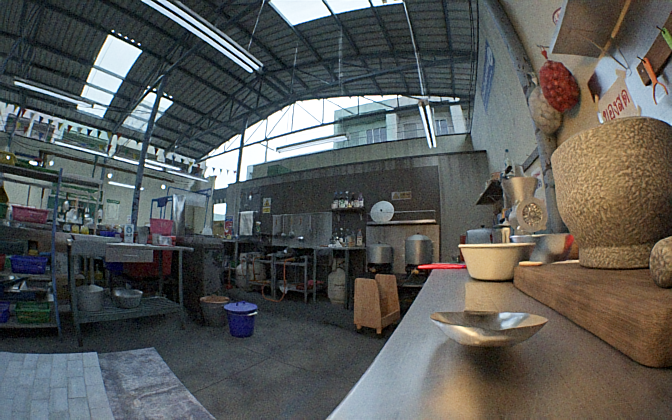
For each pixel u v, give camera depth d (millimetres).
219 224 7433
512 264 300
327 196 4091
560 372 64
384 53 3930
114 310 1349
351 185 3917
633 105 293
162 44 3335
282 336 2027
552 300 148
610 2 167
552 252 379
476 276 345
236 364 1400
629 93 294
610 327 66
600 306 80
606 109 440
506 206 1106
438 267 558
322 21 3454
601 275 117
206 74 4964
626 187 104
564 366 67
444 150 4691
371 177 3780
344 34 3629
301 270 4163
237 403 965
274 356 1602
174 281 2334
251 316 1966
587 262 161
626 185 103
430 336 138
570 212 175
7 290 677
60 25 1547
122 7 2216
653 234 87
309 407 1010
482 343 77
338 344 1900
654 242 87
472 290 237
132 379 828
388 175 3660
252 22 3561
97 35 2436
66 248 1322
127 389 728
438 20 2859
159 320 1937
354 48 4002
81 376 583
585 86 531
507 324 122
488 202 2685
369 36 3679
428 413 63
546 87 677
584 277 125
